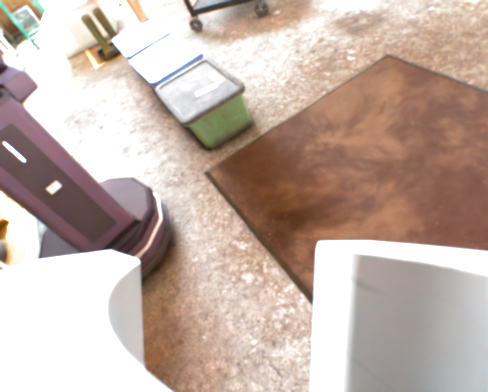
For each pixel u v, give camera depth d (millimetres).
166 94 2469
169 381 1532
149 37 3206
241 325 1575
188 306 1724
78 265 62
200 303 1711
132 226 1793
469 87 1954
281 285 1626
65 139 3186
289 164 2061
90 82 3770
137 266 59
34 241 2151
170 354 1605
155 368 1589
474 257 58
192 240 1968
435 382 55
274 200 1936
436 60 2182
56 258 76
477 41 2161
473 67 2043
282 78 2620
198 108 2224
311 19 3000
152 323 1734
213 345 1563
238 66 2938
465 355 51
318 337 92
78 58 4337
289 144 2162
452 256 59
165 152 2554
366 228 1649
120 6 5043
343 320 74
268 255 1746
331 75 2444
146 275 1928
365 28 2649
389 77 2224
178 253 1946
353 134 2034
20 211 2267
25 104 4013
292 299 1568
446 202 1593
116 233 1763
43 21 4201
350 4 2933
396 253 63
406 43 2379
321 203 1819
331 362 82
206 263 1842
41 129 1418
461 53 2145
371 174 1824
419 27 2437
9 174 1398
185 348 1598
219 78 2354
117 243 1766
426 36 2353
